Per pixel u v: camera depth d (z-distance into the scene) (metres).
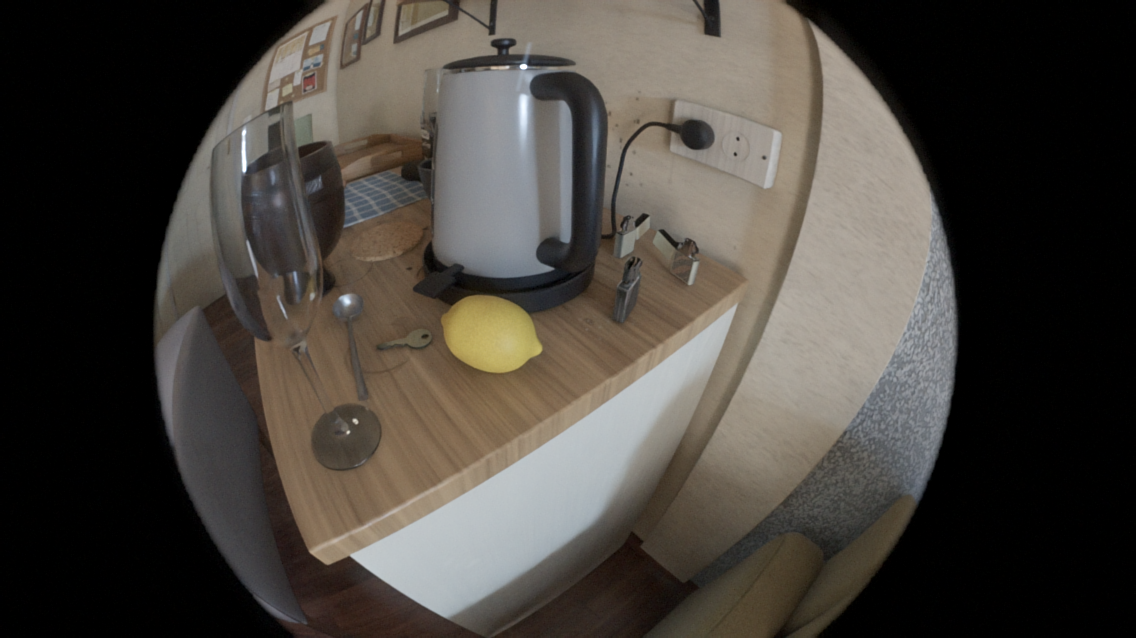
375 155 0.753
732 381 0.522
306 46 1.273
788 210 0.359
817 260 0.335
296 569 0.745
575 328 0.336
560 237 0.332
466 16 0.604
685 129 0.363
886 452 0.319
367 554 0.207
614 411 0.340
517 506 0.316
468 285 0.343
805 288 0.361
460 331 0.258
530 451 0.266
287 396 0.254
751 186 0.385
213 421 0.510
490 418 0.258
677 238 0.505
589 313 0.353
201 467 0.357
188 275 1.473
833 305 0.337
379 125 1.249
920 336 0.248
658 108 0.430
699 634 0.329
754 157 0.338
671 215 0.496
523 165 0.281
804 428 0.417
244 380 1.315
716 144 0.367
